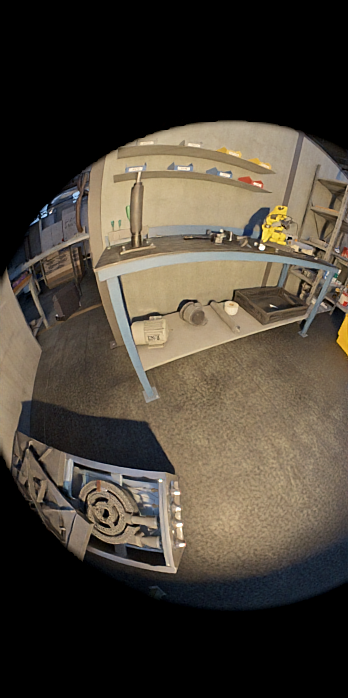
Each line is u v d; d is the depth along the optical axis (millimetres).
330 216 967
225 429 899
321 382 1248
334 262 1877
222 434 877
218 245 571
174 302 1218
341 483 714
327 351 1547
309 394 1149
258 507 628
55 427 620
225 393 1057
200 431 868
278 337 1541
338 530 495
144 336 854
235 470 753
